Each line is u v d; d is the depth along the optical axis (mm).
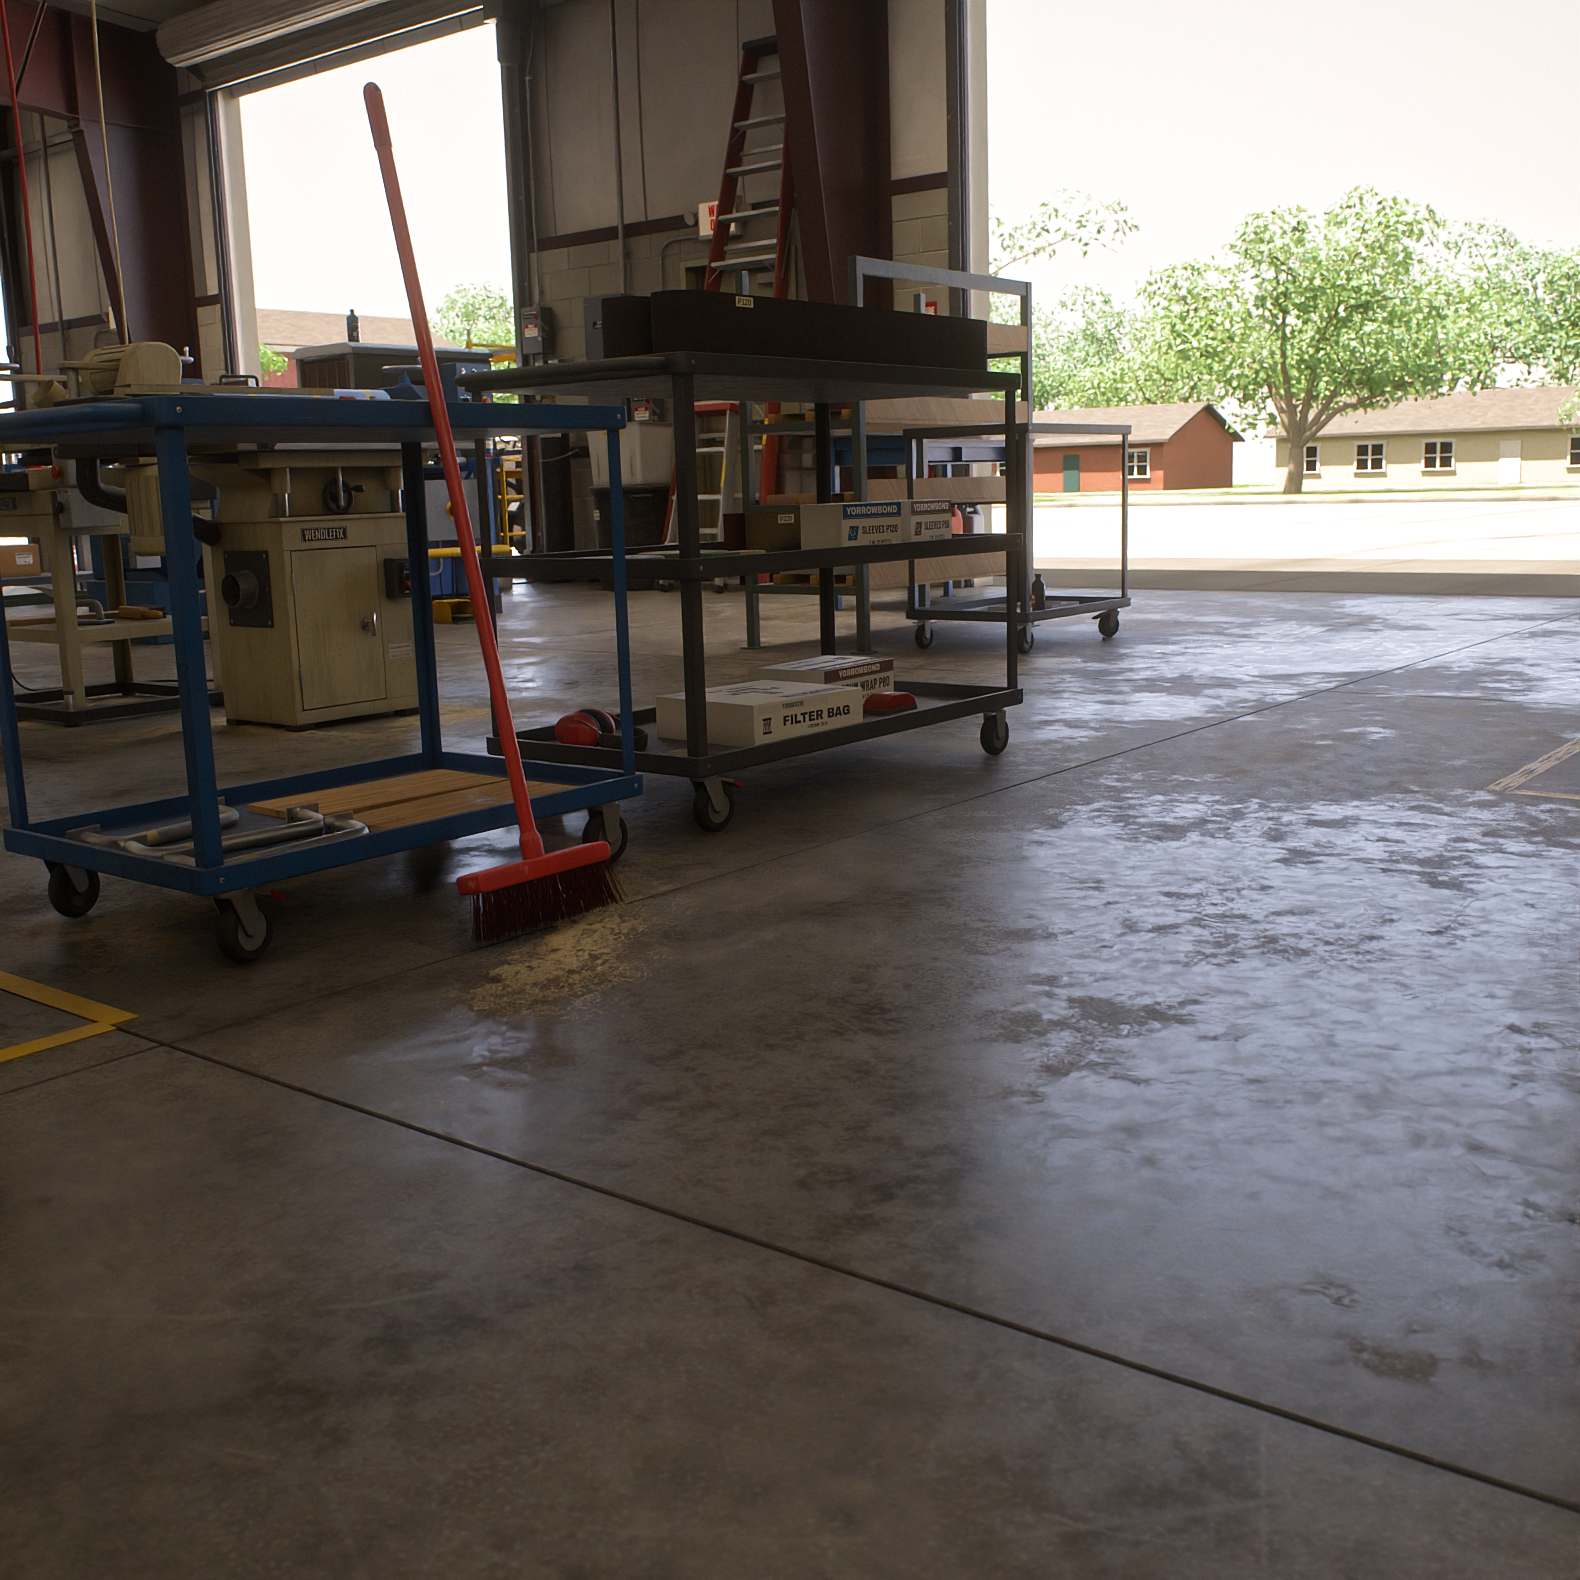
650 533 10903
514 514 16161
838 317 3374
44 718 5122
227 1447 1171
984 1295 1362
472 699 5428
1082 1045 1955
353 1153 1696
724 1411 1201
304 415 2340
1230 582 10087
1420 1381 1210
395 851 2537
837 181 9926
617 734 3683
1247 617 7630
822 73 9725
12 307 16807
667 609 9198
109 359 5183
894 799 3505
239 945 2372
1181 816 3244
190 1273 1439
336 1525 1078
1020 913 2557
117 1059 2009
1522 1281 1354
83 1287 1418
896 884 2765
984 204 10042
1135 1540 1040
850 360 3417
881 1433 1167
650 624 8215
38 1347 1317
